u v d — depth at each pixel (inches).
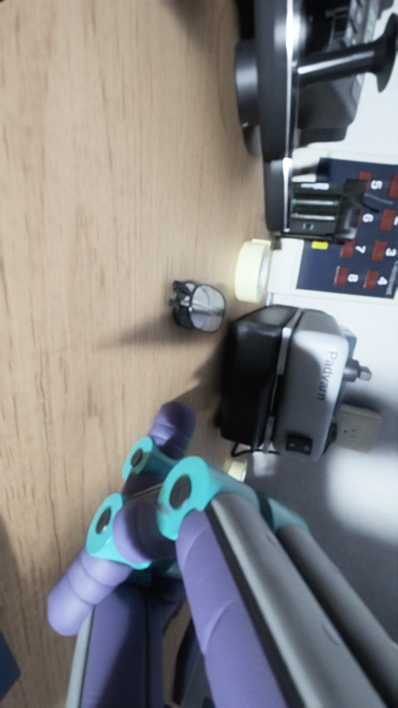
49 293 3.08
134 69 3.57
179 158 4.95
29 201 2.67
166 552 2.13
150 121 4.04
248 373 10.14
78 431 3.95
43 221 2.84
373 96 15.20
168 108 4.37
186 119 4.91
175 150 4.78
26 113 2.50
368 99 15.30
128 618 2.36
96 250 3.59
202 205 6.20
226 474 2.20
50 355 3.25
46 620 4.12
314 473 22.98
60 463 3.74
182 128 4.85
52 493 3.72
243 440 10.86
